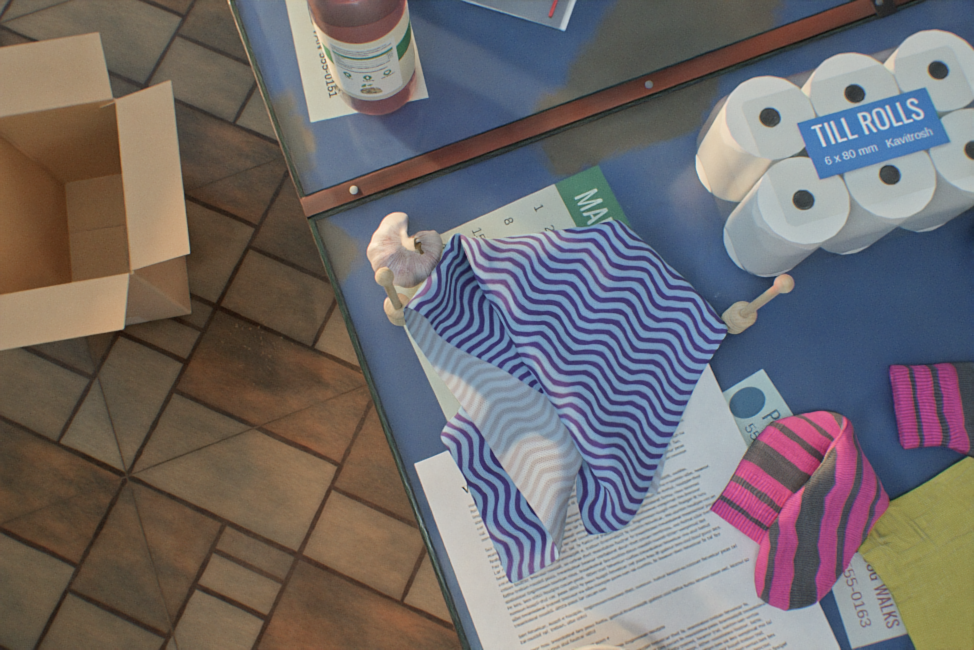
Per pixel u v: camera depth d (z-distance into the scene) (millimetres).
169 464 1505
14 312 1269
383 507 1491
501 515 589
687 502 593
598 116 659
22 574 1462
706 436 604
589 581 581
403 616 1450
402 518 1487
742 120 571
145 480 1499
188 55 1684
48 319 1257
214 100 1663
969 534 589
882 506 574
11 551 1470
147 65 1679
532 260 598
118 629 1443
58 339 1235
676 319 609
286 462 1507
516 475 586
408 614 1451
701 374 611
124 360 1546
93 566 1465
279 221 1608
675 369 612
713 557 585
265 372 1543
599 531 587
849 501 573
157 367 1544
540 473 582
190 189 1621
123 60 1681
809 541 575
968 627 575
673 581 581
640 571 583
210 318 1565
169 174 1308
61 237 1563
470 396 599
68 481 1497
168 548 1473
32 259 1436
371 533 1481
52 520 1482
